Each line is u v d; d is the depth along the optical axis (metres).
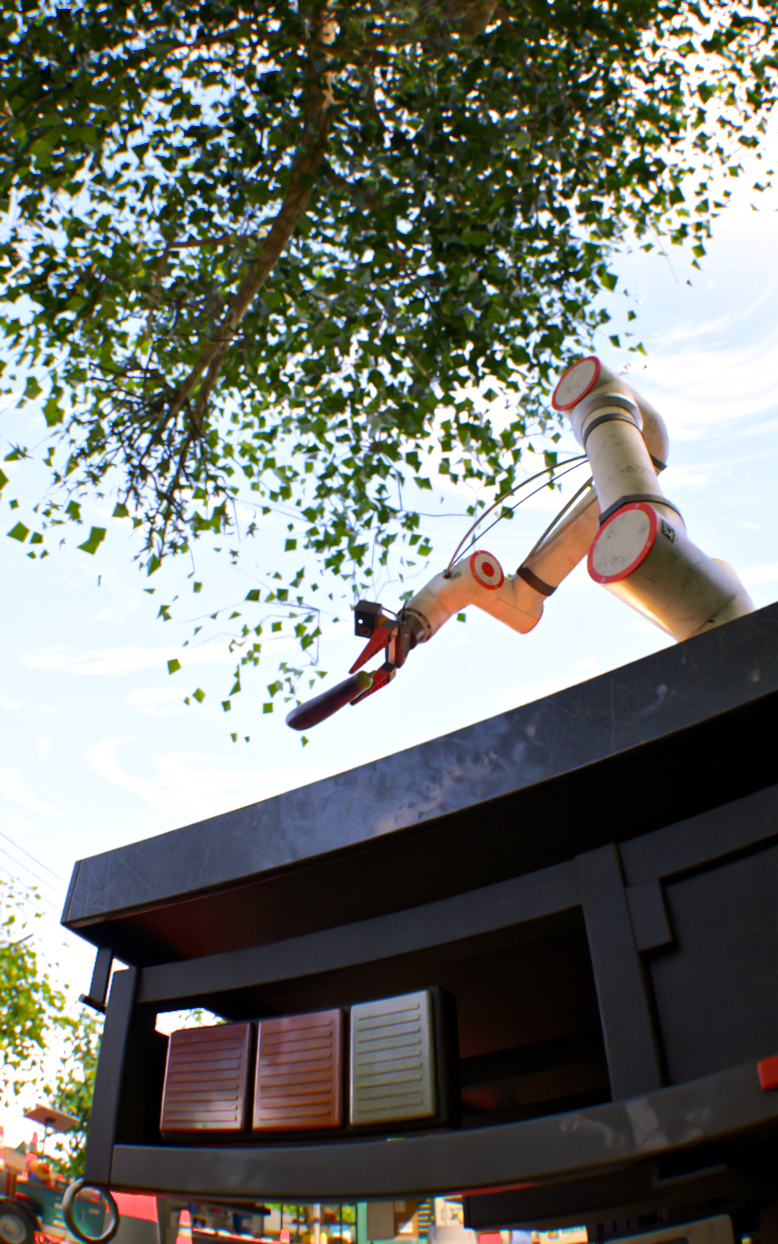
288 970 0.866
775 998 0.584
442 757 0.887
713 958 0.646
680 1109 0.531
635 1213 1.641
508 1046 1.491
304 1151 0.658
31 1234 4.088
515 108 6.550
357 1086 0.705
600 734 0.795
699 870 0.719
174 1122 0.759
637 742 0.764
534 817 0.913
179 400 4.480
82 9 4.122
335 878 0.994
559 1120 0.577
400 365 7.273
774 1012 0.574
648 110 5.346
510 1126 0.593
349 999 1.279
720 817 0.735
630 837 0.953
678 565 0.879
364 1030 0.755
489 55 5.816
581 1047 1.151
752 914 0.656
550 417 8.143
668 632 0.956
